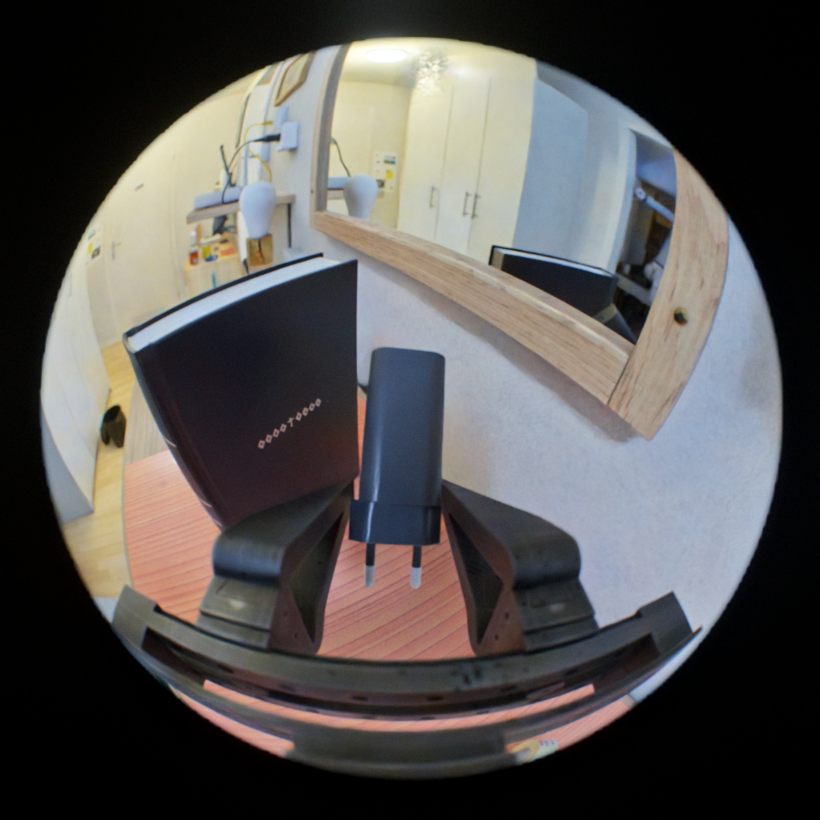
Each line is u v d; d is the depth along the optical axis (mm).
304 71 303
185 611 184
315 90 317
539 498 231
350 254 384
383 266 325
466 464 306
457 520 111
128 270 1912
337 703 53
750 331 70
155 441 322
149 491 267
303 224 517
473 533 94
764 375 66
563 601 60
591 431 176
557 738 112
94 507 982
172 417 122
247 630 50
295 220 555
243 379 153
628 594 166
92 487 1053
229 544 64
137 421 341
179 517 255
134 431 327
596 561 191
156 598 181
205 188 1974
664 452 134
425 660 52
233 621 51
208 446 147
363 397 426
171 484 281
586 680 53
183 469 144
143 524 235
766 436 68
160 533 235
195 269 1619
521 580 65
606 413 164
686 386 115
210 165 1831
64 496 744
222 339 131
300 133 419
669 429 129
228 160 1911
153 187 1541
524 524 83
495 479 273
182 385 121
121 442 1315
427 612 227
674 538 132
